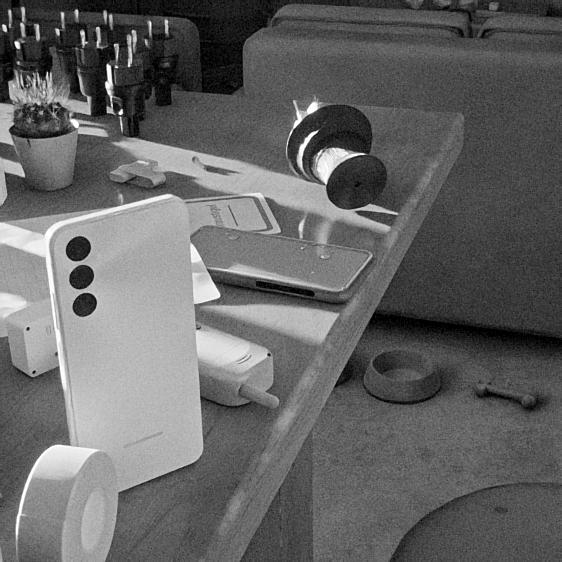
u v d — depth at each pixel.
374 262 0.856
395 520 2.207
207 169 1.068
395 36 2.519
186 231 0.571
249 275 0.831
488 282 2.612
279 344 0.759
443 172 1.119
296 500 1.402
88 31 3.626
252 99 1.270
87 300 0.551
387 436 2.470
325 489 2.301
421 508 2.239
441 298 2.673
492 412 2.549
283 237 0.890
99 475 0.541
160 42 1.214
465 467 2.361
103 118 1.217
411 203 0.987
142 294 0.570
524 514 1.070
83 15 3.651
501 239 2.557
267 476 0.648
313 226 0.940
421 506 2.245
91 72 1.189
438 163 1.087
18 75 1.316
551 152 2.428
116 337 0.570
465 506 1.084
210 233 0.899
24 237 0.929
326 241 0.911
